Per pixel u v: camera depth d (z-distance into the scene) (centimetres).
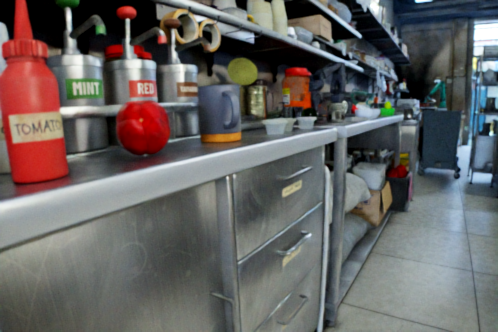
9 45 26.9
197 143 60.0
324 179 101.1
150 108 40.6
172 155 44.9
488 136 320.9
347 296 142.9
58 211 27.3
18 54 27.1
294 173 71.6
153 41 116.2
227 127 57.1
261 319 71.2
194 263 53.8
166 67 66.8
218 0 116.9
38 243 31.2
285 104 167.9
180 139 67.6
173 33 70.1
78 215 29.1
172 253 49.1
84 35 91.3
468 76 629.2
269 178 67.3
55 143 30.6
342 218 111.0
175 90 68.3
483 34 754.0
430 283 146.8
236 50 152.1
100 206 31.1
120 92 57.8
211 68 144.0
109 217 38.8
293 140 68.0
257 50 153.0
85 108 48.7
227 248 58.8
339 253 113.3
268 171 66.7
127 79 57.4
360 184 169.1
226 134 58.8
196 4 84.2
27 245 30.2
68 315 34.5
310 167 78.5
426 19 637.4
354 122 122.2
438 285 144.3
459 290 138.1
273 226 71.1
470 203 265.3
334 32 221.9
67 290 34.3
